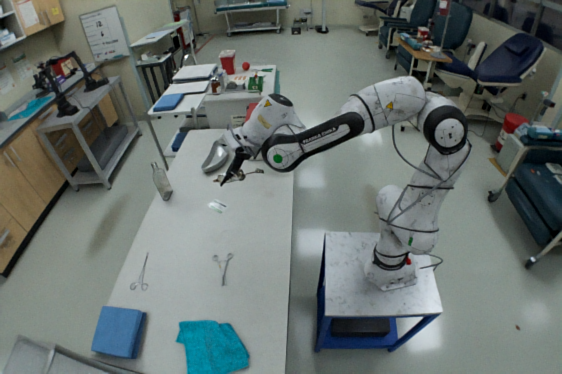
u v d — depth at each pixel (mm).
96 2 2350
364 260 1049
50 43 2554
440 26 3528
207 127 2179
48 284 1685
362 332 1210
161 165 2697
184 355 751
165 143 2995
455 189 2190
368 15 5949
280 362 731
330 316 908
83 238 2027
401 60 3822
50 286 1673
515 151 2107
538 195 1454
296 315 1536
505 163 2264
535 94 2643
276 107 676
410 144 2709
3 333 1340
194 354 750
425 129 554
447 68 2375
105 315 802
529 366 1062
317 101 3488
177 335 801
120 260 1866
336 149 2706
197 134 1690
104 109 3068
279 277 954
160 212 1218
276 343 777
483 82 2237
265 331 808
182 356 748
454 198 2114
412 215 696
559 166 1621
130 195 2393
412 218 697
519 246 1679
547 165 1620
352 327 1231
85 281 1723
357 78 4027
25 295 1595
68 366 619
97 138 2759
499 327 1285
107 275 1767
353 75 4122
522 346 1160
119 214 2218
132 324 786
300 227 2031
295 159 642
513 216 1895
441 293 1529
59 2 2302
